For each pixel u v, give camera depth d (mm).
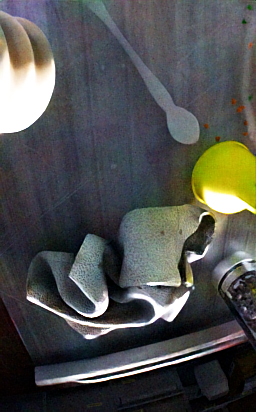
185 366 1726
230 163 212
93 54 179
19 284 251
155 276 221
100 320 245
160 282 222
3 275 242
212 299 329
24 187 210
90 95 191
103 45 177
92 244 226
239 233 287
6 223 220
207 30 187
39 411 1431
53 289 240
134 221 229
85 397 1520
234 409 1447
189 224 241
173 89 203
